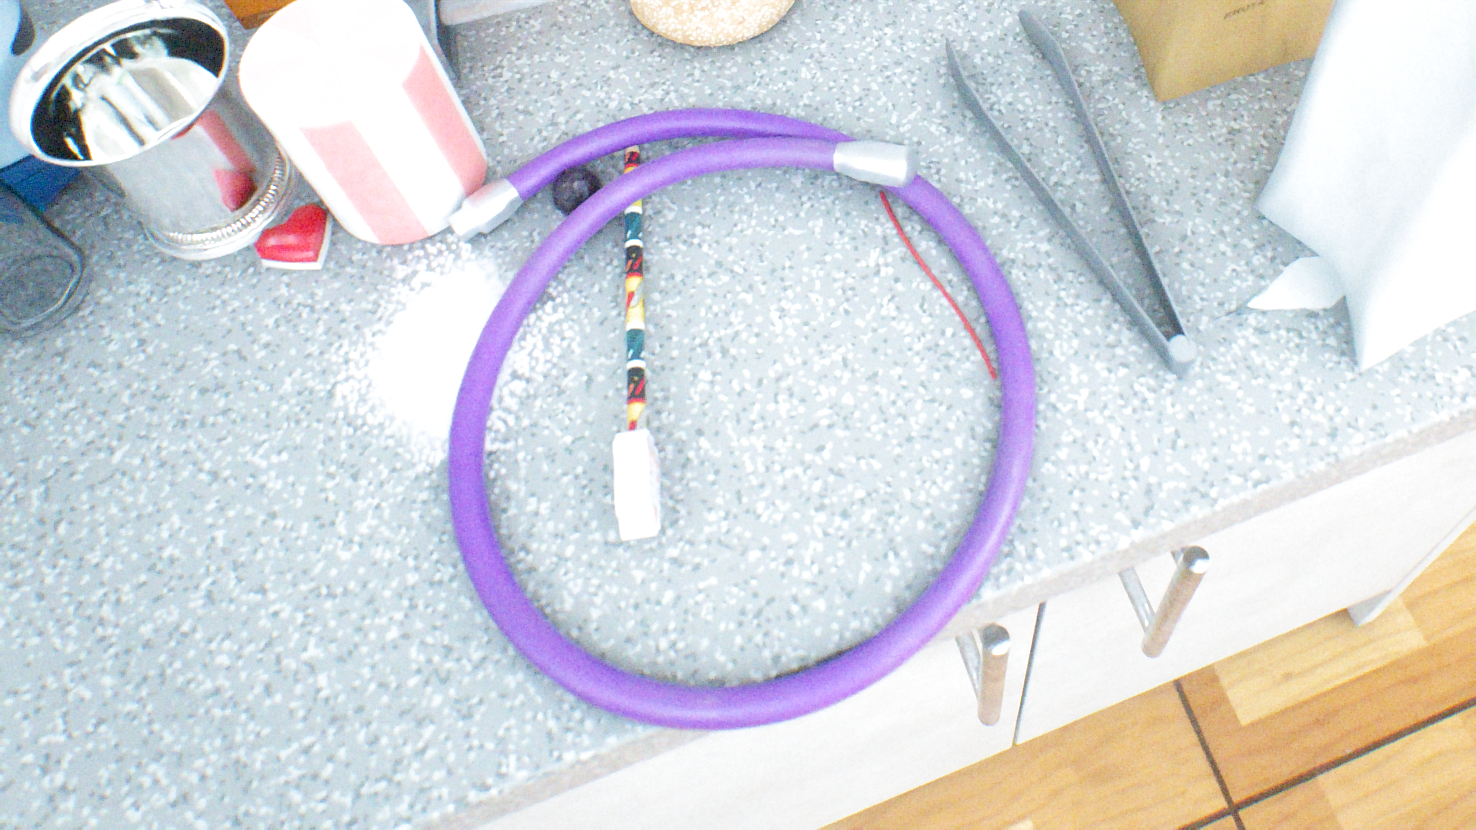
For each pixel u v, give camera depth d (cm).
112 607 49.6
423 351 55.6
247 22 65.9
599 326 56.2
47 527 51.5
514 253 58.4
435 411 54.0
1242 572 84.3
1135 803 117.5
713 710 45.8
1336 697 122.4
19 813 45.5
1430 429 53.1
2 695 47.8
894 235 58.5
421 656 48.3
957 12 66.2
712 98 63.3
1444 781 118.0
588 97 63.5
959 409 53.5
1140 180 59.9
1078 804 117.6
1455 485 87.2
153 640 48.9
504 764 46.1
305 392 54.7
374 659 48.3
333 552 50.7
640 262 56.8
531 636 47.3
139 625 49.2
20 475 52.8
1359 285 52.7
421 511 51.5
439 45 61.4
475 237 59.0
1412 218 46.5
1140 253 57.2
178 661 48.4
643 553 50.3
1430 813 116.5
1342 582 101.8
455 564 50.3
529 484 52.1
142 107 58.9
